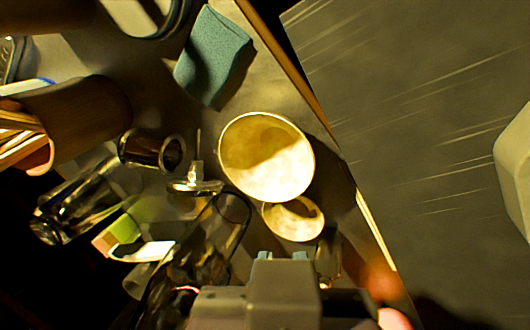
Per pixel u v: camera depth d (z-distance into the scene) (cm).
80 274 159.1
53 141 29.8
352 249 40.8
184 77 33.2
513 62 21.6
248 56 30.9
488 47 21.6
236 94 33.8
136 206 52.4
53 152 30.3
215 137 38.2
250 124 32.5
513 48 21.1
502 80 22.4
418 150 27.3
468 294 34.6
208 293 14.1
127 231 52.9
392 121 26.7
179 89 36.0
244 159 34.9
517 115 23.1
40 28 29.5
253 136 34.2
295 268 12.6
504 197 26.5
